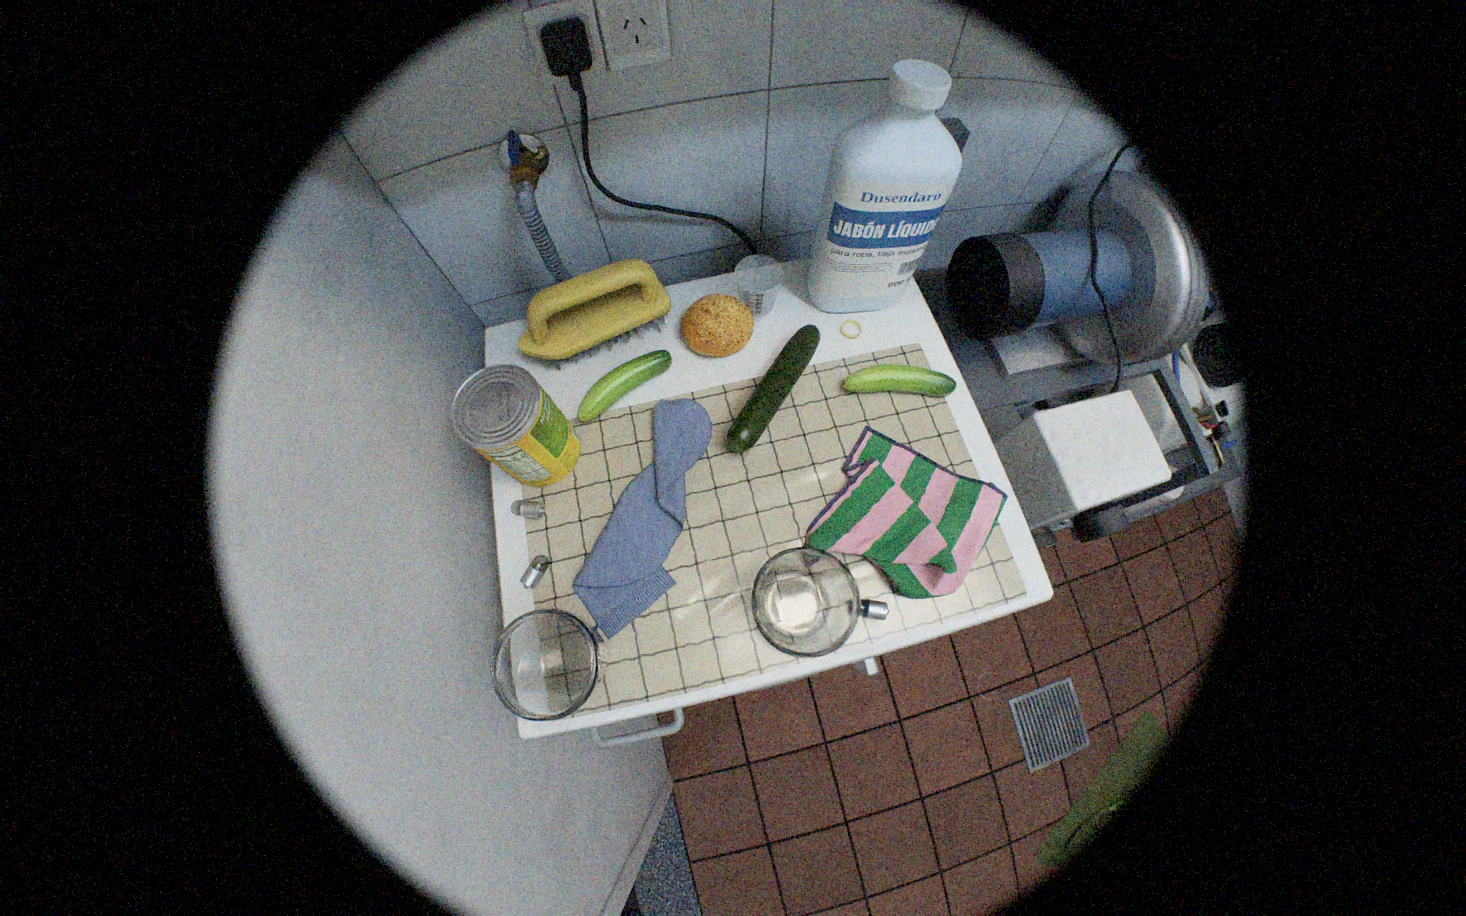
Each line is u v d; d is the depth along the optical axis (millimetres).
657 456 430
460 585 419
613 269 417
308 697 218
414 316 434
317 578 252
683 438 440
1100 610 1179
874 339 484
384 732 270
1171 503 1132
